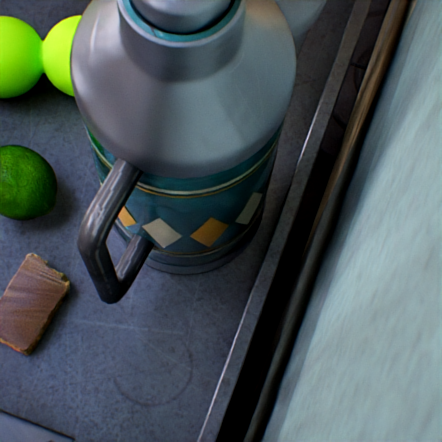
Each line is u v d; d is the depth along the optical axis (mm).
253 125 518
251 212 675
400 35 789
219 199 592
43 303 741
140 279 765
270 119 523
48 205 744
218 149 516
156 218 626
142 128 509
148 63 480
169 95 494
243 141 519
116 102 508
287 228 717
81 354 749
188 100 496
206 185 558
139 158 521
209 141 512
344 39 758
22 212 738
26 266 748
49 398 739
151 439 733
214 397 684
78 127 797
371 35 1640
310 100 808
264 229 779
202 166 522
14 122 796
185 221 624
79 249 539
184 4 436
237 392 1479
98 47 511
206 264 746
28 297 742
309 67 816
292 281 1526
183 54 460
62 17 822
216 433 677
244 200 627
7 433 722
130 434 734
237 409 1472
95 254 540
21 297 742
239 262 771
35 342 738
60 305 758
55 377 743
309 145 734
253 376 1486
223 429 1464
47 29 819
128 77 497
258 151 549
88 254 538
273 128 532
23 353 741
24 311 739
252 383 1483
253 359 1493
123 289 676
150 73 489
